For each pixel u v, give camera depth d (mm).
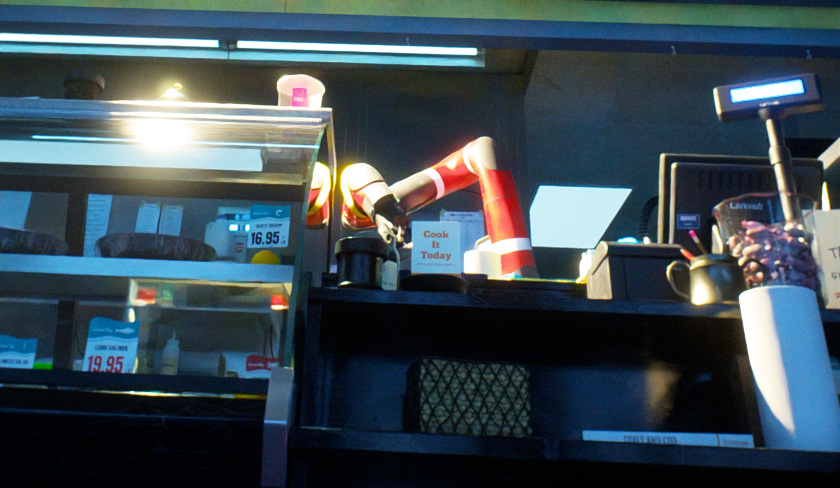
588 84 4456
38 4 3966
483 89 4661
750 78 4332
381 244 1636
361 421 1653
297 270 1501
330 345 1722
